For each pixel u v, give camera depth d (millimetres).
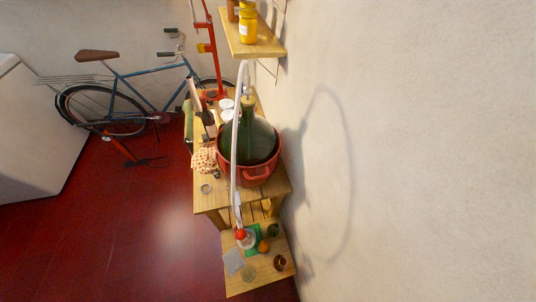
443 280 246
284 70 705
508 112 165
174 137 1958
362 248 409
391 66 269
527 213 164
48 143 1412
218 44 1615
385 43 273
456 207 218
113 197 1486
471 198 202
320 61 451
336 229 510
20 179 1197
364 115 337
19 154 1207
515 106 161
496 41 166
